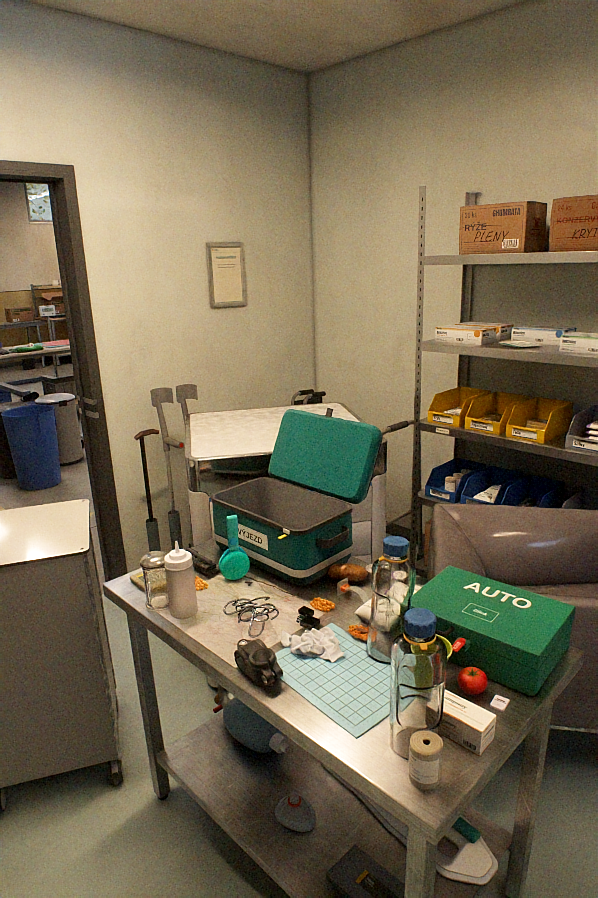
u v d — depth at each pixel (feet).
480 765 3.288
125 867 5.421
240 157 10.140
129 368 9.465
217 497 5.905
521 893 4.938
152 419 9.955
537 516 7.171
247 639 4.505
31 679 5.747
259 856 4.816
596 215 6.930
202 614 4.852
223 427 8.008
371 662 4.185
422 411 10.812
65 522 6.146
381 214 10.419
